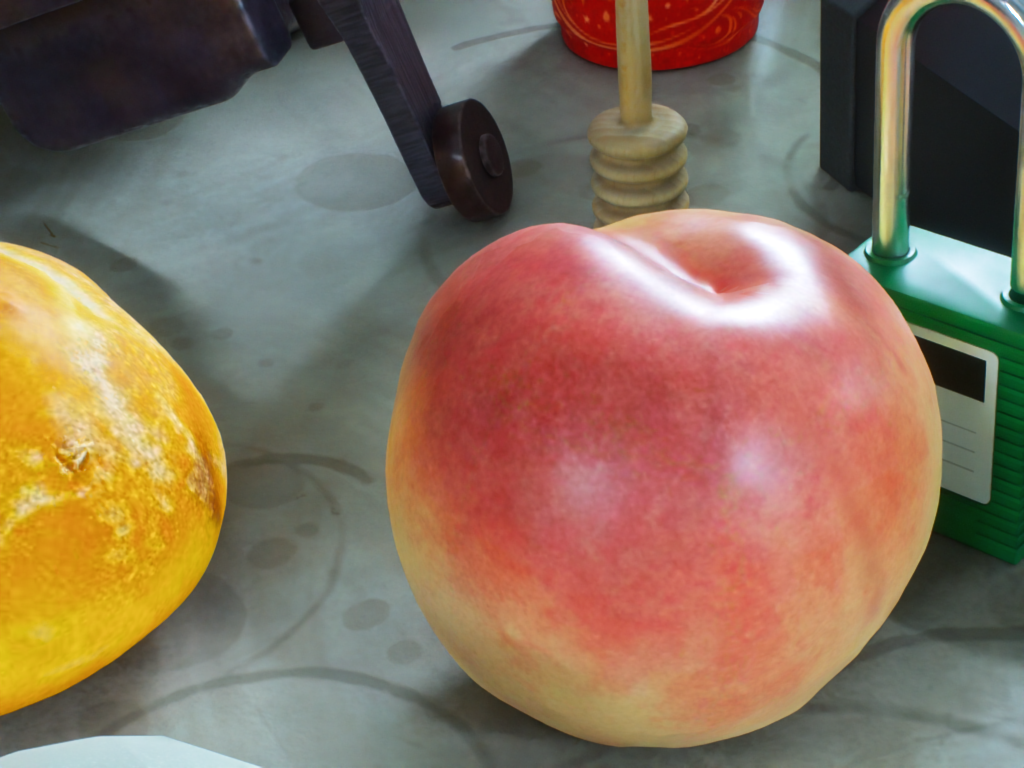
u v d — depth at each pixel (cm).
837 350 28.7
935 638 33.8
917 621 34.2
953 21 41.8
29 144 50.5
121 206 47.7
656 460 27.6
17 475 31.7
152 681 34.4
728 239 30.4
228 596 36.0
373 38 43.3
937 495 30.7
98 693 34.2
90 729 33.6
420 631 34.9
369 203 46.9
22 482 31.7
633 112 43.0
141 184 48.4
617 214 43.9
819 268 29.9
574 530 27.9
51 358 32.9
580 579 28.0
